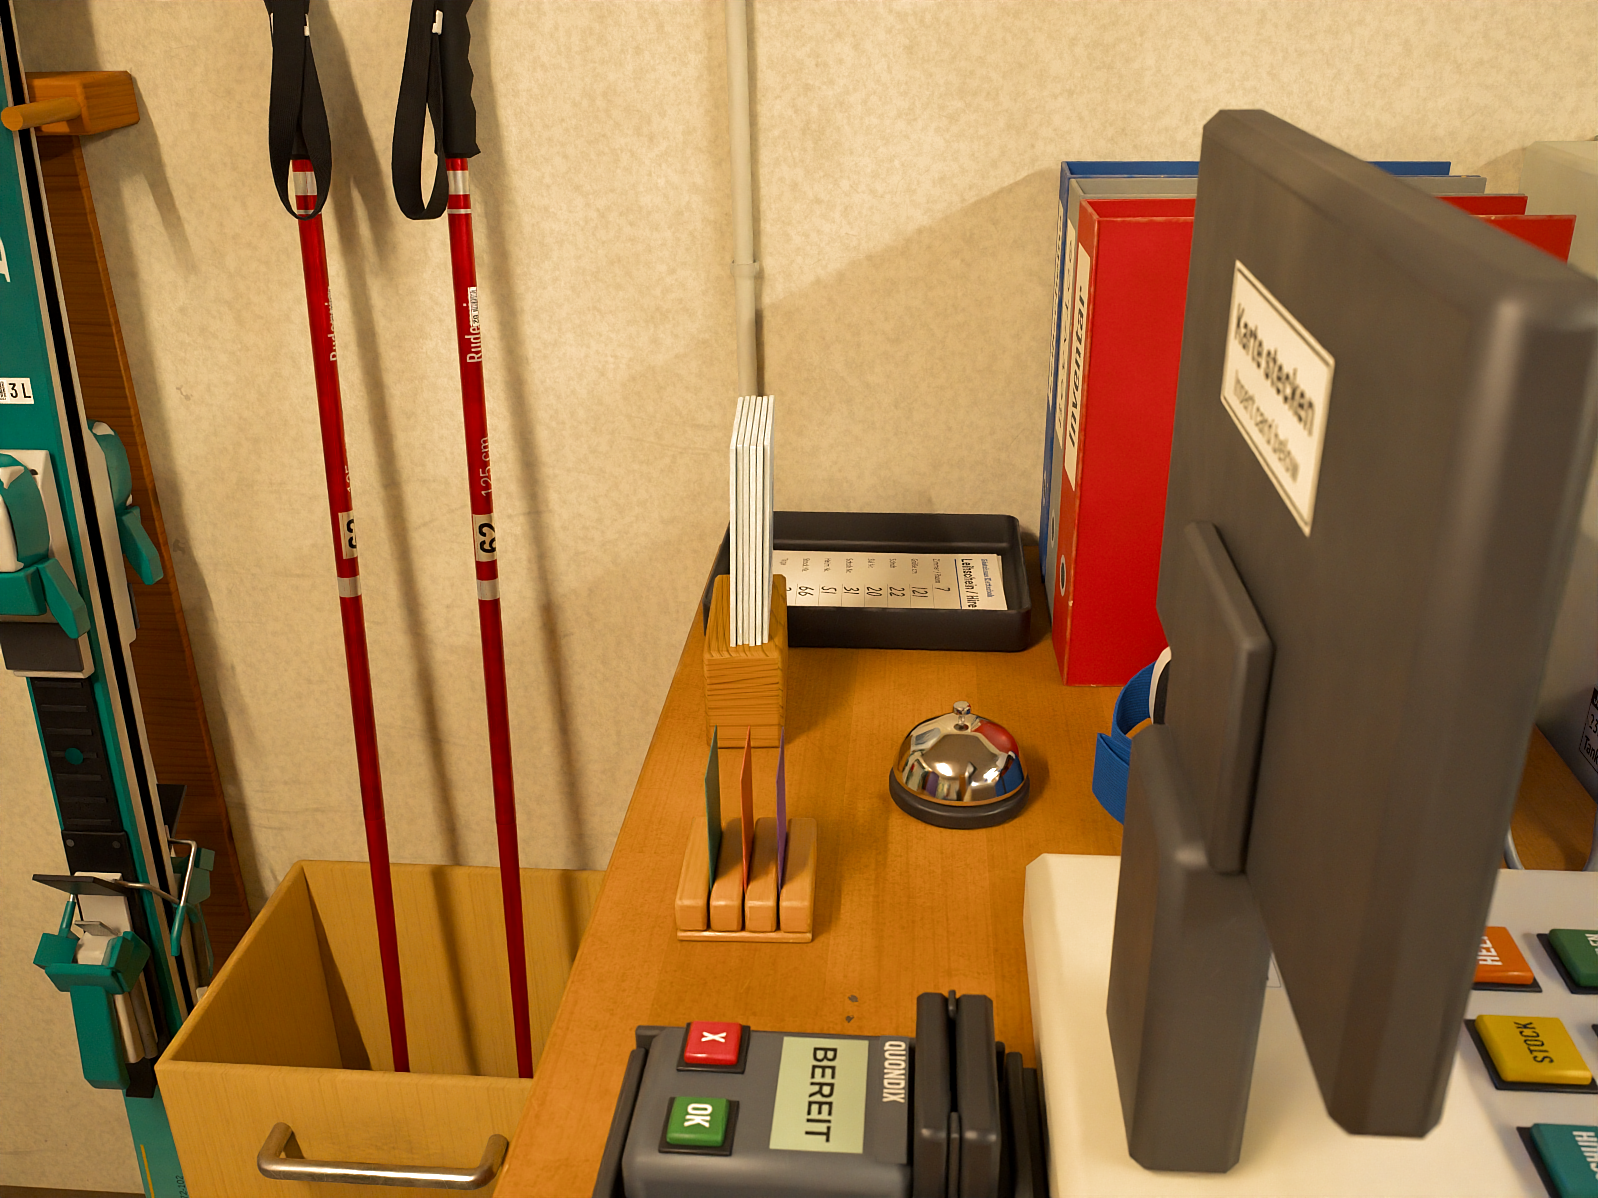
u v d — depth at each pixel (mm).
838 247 1126
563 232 1139
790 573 1149
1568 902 668
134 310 1197
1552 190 999
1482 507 286
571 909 1385
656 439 1207
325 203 1145
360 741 1230
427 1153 1154
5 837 1447
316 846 1419
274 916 1331
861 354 1161
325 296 1117
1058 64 1055
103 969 1205
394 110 1110
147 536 1225
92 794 1212
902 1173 544
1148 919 494
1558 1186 512
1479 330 276
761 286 1144
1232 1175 524
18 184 1042
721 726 904
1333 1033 360
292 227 1156
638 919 756
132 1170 1638
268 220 1155
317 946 1429
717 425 1197
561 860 1400
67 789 1212
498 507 1246
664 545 1248
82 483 1150
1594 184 936
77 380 1126
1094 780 854
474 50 1086
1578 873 688
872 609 1022
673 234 1132
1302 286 404
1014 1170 560
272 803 1401
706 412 1193
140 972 1244
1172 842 471
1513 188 1065
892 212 1111
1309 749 387
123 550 1233
